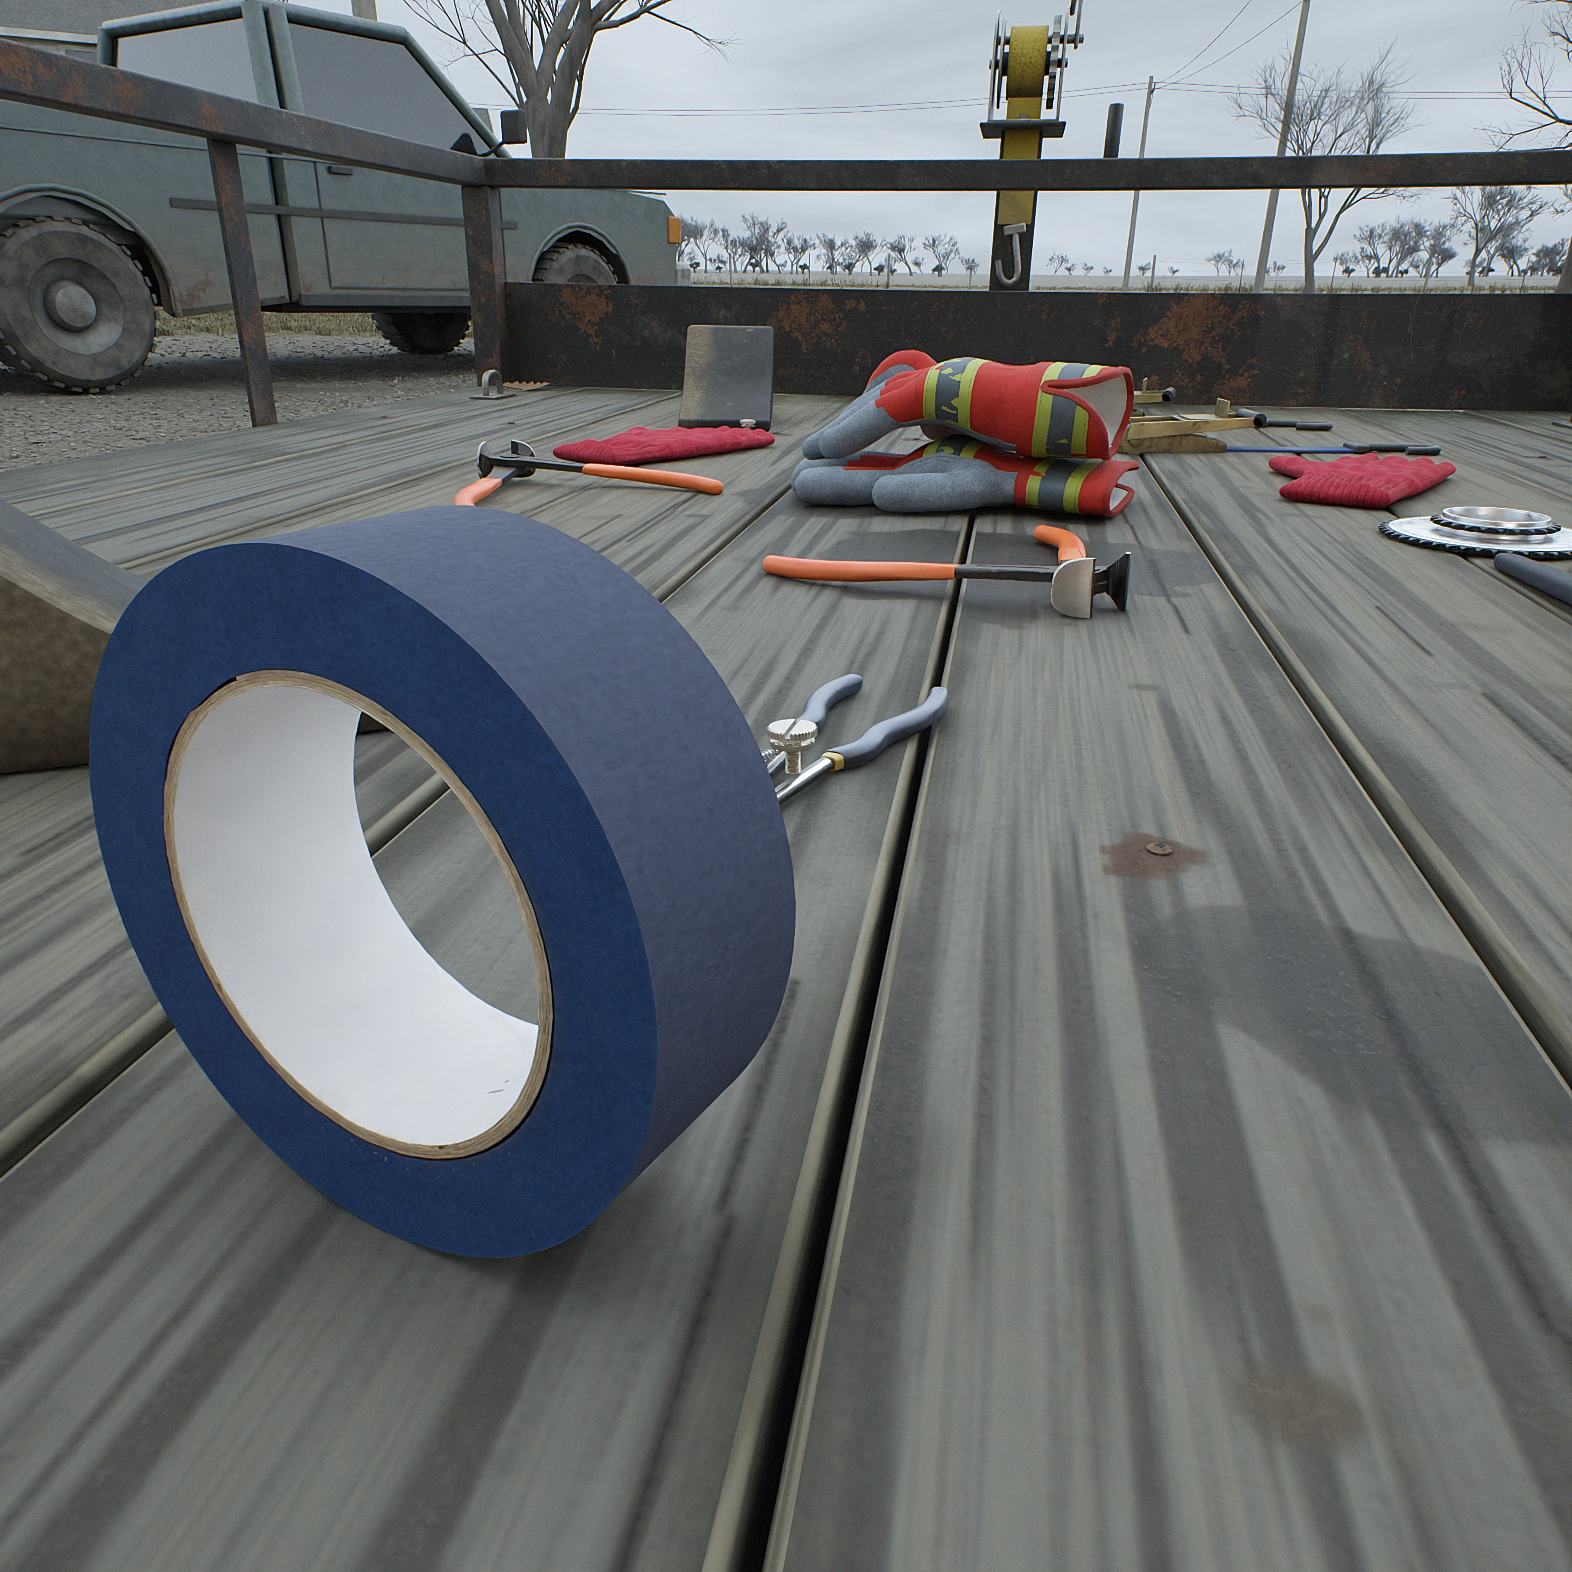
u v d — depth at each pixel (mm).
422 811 389
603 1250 208
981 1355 191
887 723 434
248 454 1086
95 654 391
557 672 162
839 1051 264
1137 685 509
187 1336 191
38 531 442
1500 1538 166
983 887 337
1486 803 394
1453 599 649
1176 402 1691
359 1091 212
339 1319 194
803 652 545
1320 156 1534
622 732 164
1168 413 1571
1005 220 1828
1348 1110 248
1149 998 285
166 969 218
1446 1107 250
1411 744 444
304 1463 171
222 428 4965
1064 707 482
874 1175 227
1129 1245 212
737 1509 167
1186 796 399
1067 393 826
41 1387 183
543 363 1825
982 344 1707
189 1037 222
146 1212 216
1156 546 783
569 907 163
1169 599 650
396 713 167
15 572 382
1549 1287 206
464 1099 210
